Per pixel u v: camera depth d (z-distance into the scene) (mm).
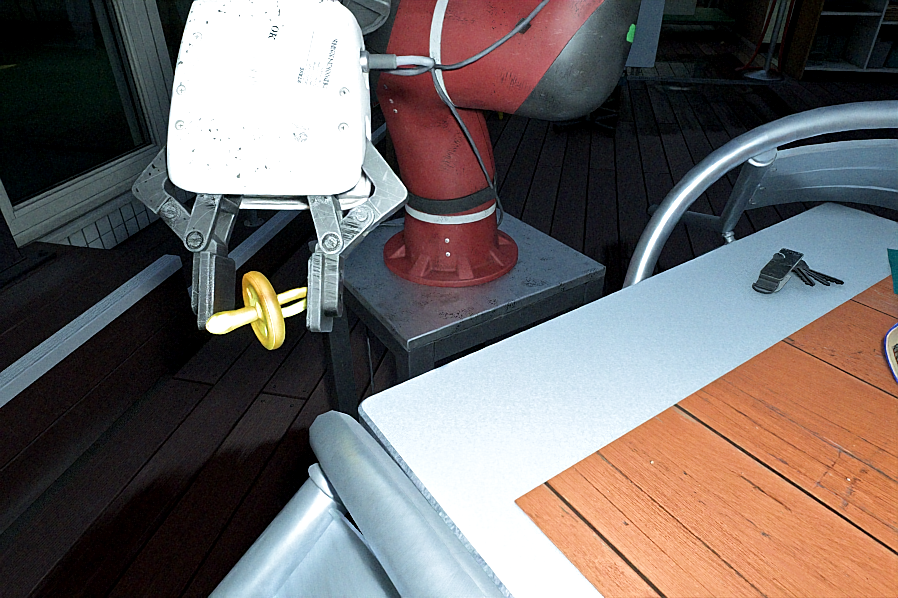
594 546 331
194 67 292
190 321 1711
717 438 402
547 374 467
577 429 414
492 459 391
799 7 5006
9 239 1541
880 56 4683
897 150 609
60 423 1296
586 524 344
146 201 305
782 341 498
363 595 244
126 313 1455
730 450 393
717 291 574
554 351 493
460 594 181
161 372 1610
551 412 429
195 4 295
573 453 395
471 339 777
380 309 772
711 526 342
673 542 333
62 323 1344
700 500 358
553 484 369
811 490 364
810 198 772
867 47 4676
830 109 597
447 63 606
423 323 743
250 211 2112
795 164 657
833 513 349
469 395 446
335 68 292
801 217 724
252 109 288
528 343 503
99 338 1379
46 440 1265
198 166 291
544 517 348
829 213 734
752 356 485
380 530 211
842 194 749
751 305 552
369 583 246
